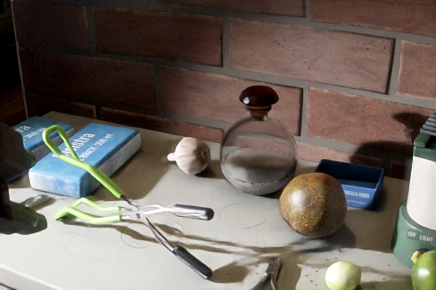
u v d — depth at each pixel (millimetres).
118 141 876
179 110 971
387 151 844
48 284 646
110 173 845
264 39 856
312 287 633
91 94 1041
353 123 849
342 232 721
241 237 719
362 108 834
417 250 631
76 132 988
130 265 675
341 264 614
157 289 637
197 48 911
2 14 3461
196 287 639
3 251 698
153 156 907
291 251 691
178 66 943
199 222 749
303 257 680
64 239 720
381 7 763
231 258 683
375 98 821
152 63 962
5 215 441
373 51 792
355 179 815
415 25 752
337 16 795
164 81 961
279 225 739
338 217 671
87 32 992
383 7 762
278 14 833
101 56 1001
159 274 660
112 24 962
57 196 810
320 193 666
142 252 696
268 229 732
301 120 886
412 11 747
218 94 927
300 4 812
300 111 879
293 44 839
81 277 656
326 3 794
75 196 795
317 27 817
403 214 659
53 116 1050
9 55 3490
